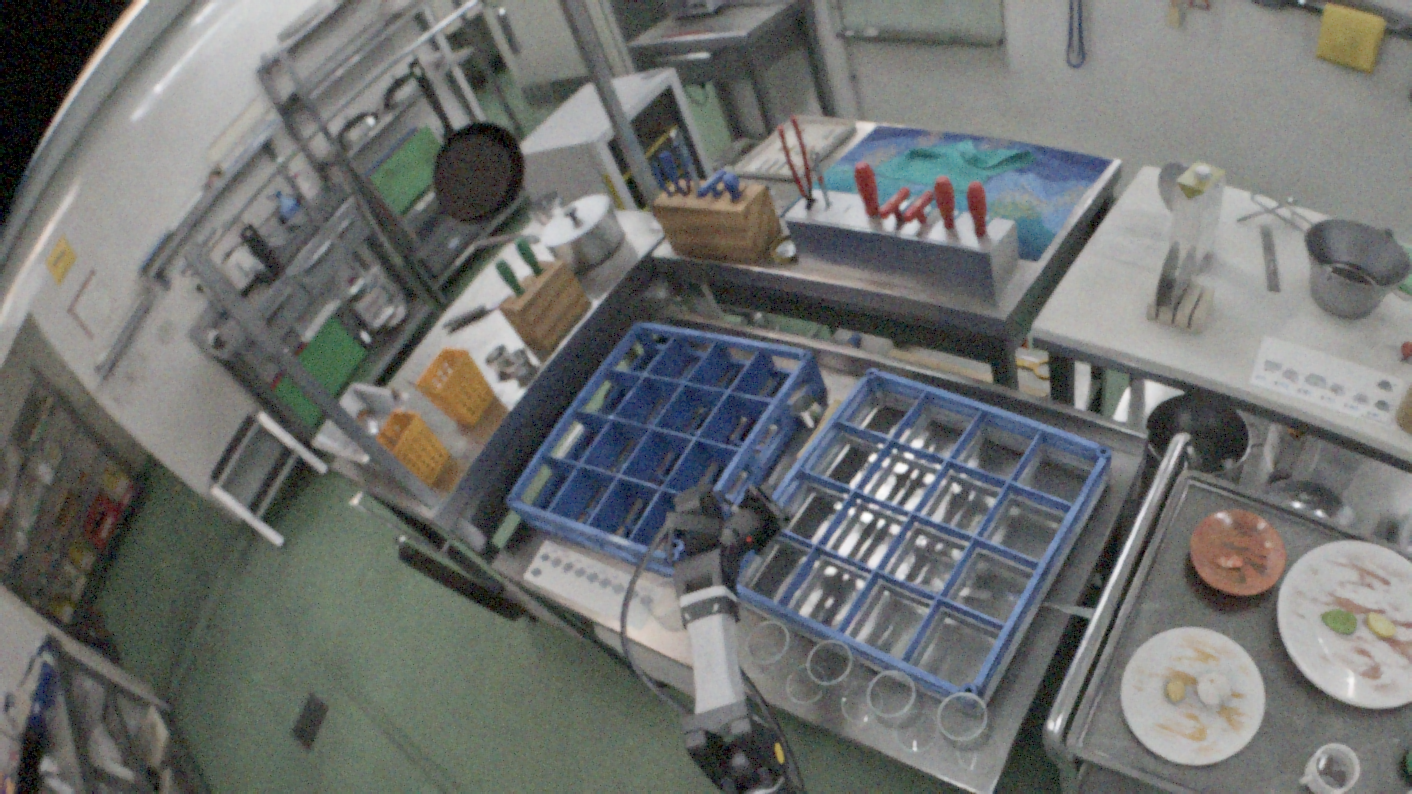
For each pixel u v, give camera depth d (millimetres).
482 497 1225
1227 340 1231
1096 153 2392
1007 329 1270
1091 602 2049
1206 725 1021
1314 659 1037
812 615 1235
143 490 2418
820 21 2082
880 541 1286
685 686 1565
